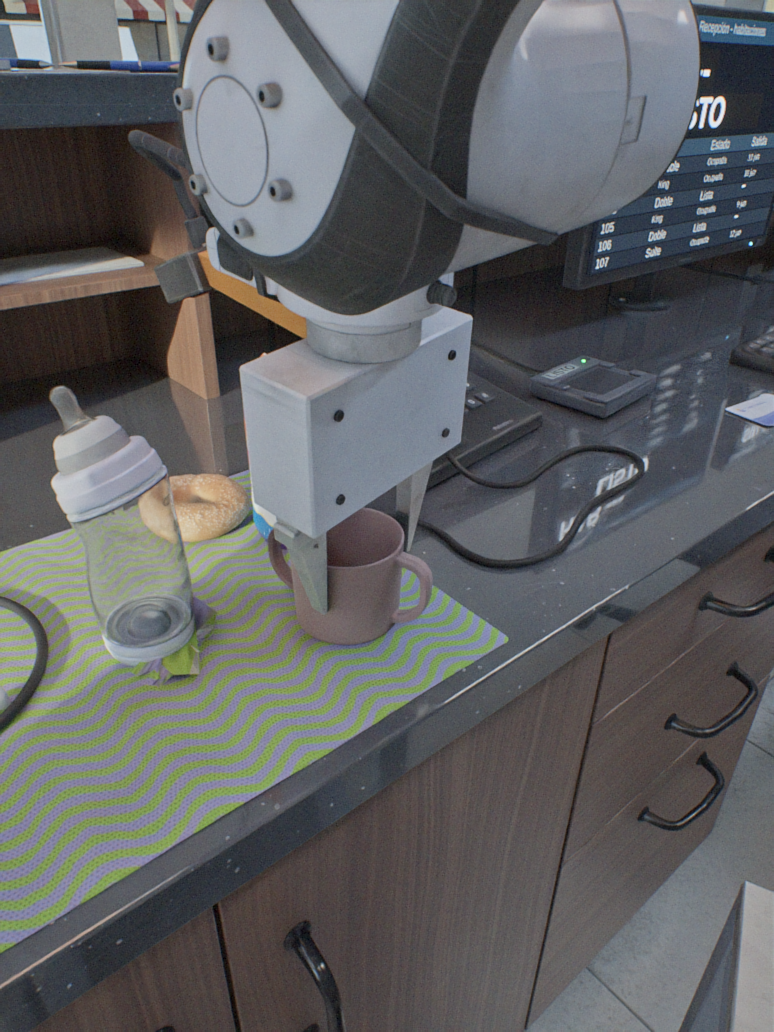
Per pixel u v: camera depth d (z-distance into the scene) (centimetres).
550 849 70.7
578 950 93.2
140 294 89.2
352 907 49.6
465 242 21.3
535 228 23.6
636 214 101.7
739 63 102.9
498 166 19.8
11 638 49.0
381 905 52.3
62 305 88.9
